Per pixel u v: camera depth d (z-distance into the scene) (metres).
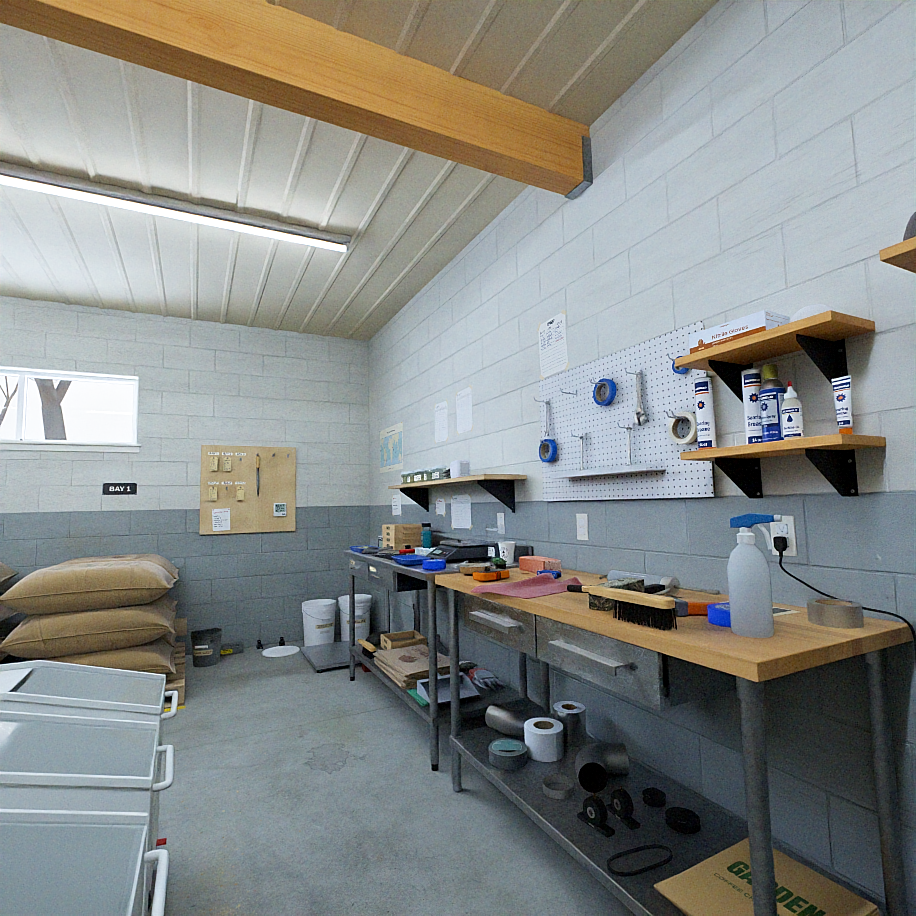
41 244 3.286
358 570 3.440
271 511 4.767
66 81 2.038
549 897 1.608
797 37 1.539
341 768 2.429
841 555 1.408
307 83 1.777
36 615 3.084
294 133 2.361
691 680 1.270
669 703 1.236
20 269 3.616
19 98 2.127
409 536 3.675
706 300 1.798
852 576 1.384
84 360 4.242
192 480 4.518
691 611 1.395
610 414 2.169
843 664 1.399
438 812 2.065
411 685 2.810
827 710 1.432
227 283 3.893
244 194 2.796
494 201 2.927
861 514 1.368
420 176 2.690
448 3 1.764
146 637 3.238
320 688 3.508
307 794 2.216
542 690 2.455
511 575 2.266
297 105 1.845
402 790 2.230
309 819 2.038
